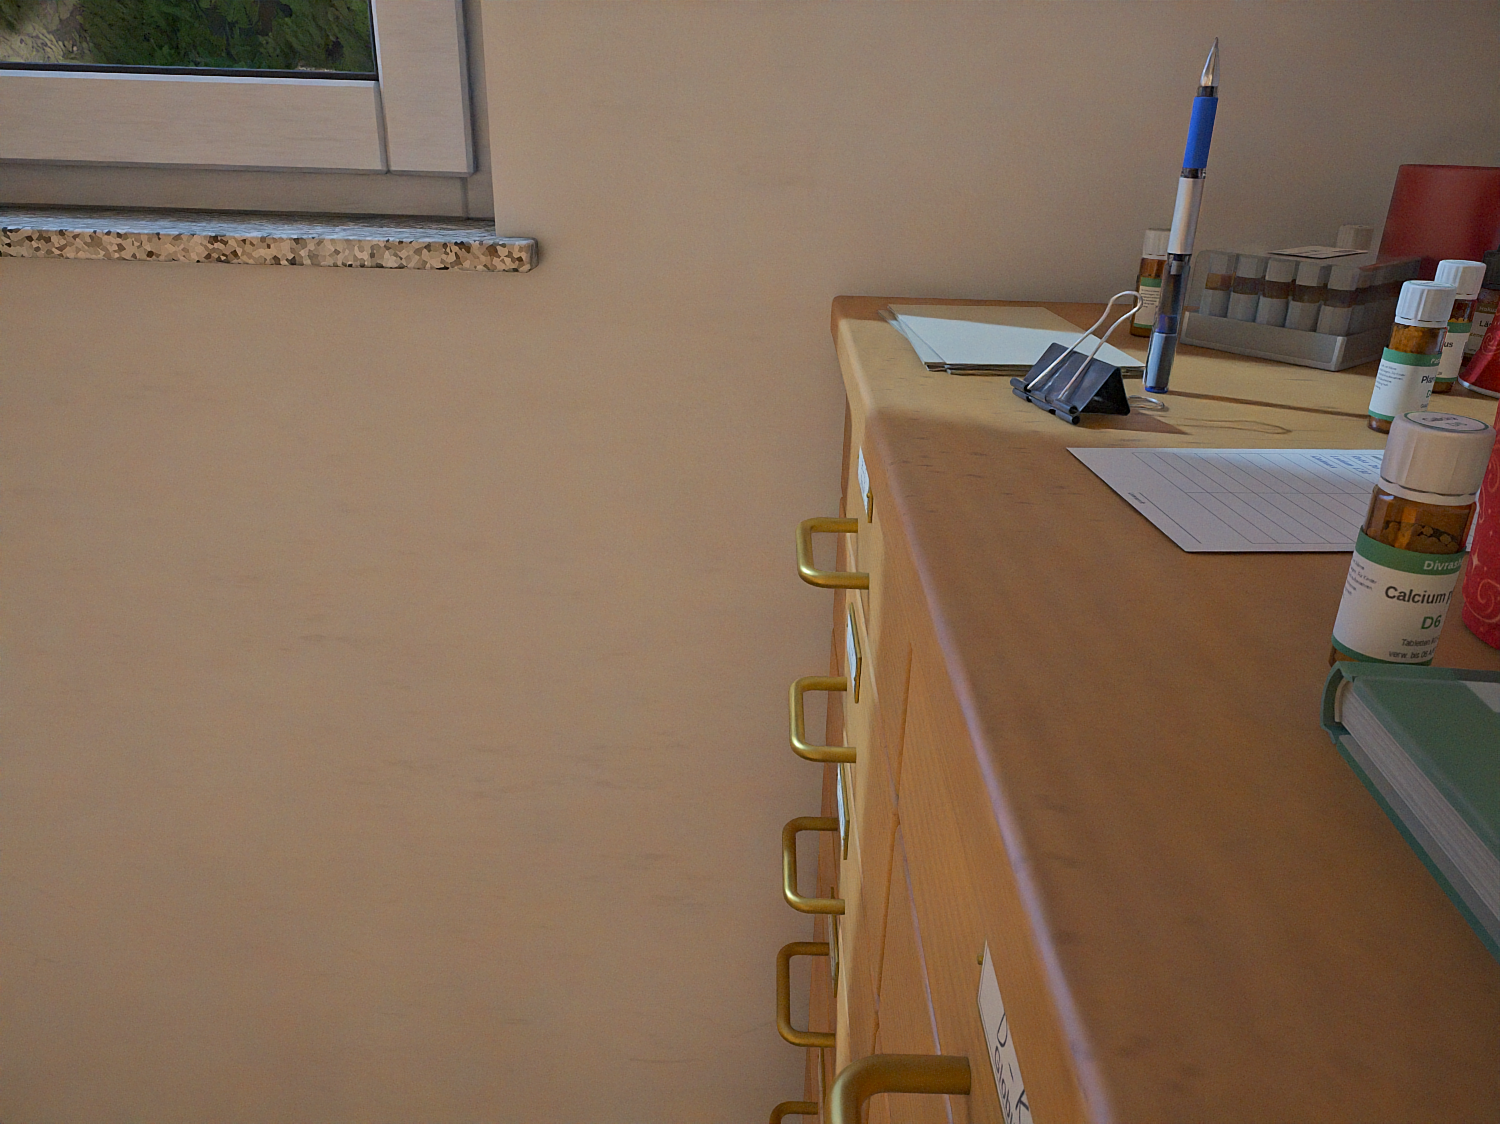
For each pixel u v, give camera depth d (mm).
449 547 849
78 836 963
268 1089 1081
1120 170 734
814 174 738
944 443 418
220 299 776
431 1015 1040
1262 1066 146
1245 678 248
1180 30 700
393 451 819
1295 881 182
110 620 878
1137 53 706
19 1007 1043
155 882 982
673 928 994
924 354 549
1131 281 762
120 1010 1043
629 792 937
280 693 903
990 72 711
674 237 755
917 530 331
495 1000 1031
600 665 888
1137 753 217
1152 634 268
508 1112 1089
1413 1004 157
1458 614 284
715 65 712
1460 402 504
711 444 813
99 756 930
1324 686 228
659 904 984
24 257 735
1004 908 186
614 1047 1053
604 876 972
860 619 594
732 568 853
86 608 874
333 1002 1035
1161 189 738
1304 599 290
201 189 842
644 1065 1062
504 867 970
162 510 840
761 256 759
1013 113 721
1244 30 700
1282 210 743
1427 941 169
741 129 727
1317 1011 155
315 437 815
